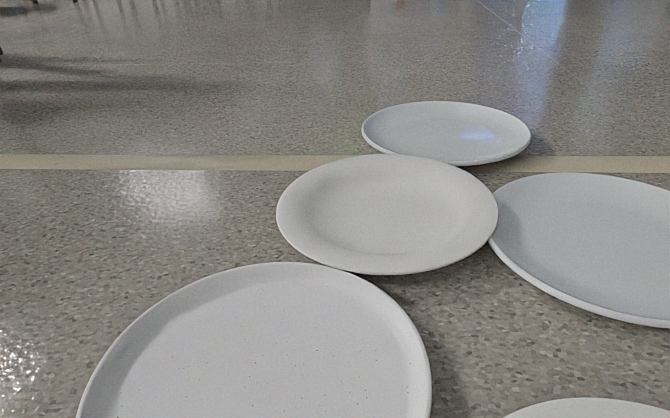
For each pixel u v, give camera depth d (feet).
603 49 4.182
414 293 1.500
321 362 1.240
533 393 1.167
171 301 1.422
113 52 4.794
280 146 2.561
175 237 1.828
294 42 4.909
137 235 1.850
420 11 6.375
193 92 3.489
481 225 1.652
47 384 1.246
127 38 5.424
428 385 1.112
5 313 1.490
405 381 1.178
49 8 8.018
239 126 2.846
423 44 4.614
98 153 2.566
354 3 7.267
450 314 1.414
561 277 1.499
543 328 1.351
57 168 2.414
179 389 1.183
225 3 7.795
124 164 2.415
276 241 1.780
